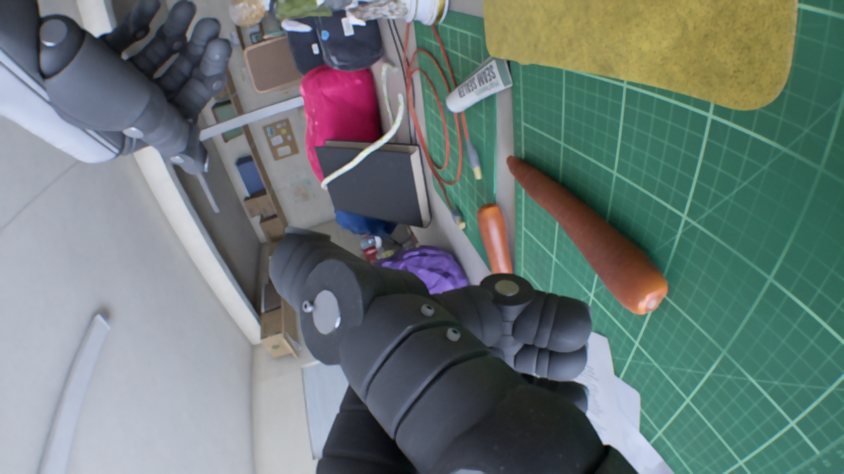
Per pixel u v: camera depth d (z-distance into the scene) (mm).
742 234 115
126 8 2267
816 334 88
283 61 2691
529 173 247
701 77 108
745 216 112
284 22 273
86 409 1202
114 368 1571
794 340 98
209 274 3351
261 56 2575
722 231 125
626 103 155
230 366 3260
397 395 58
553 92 207
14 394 763
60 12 1290
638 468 231
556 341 113
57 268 1292
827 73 62
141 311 2068
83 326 1406
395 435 60
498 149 319
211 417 2503
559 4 161
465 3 270
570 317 112
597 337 250
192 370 2512
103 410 1333
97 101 106
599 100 172
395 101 676
